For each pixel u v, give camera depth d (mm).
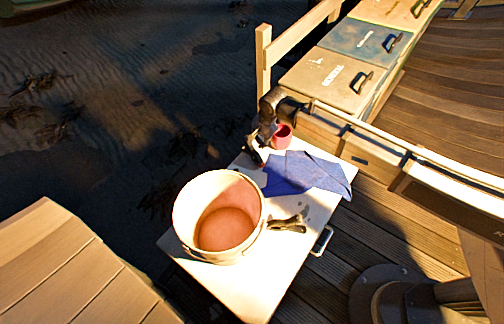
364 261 1413
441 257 1418
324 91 1150
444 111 2046
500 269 616
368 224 1533
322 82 1187
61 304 582
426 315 1139
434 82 2250
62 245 654
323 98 1124
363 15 1526
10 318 582
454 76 2277
